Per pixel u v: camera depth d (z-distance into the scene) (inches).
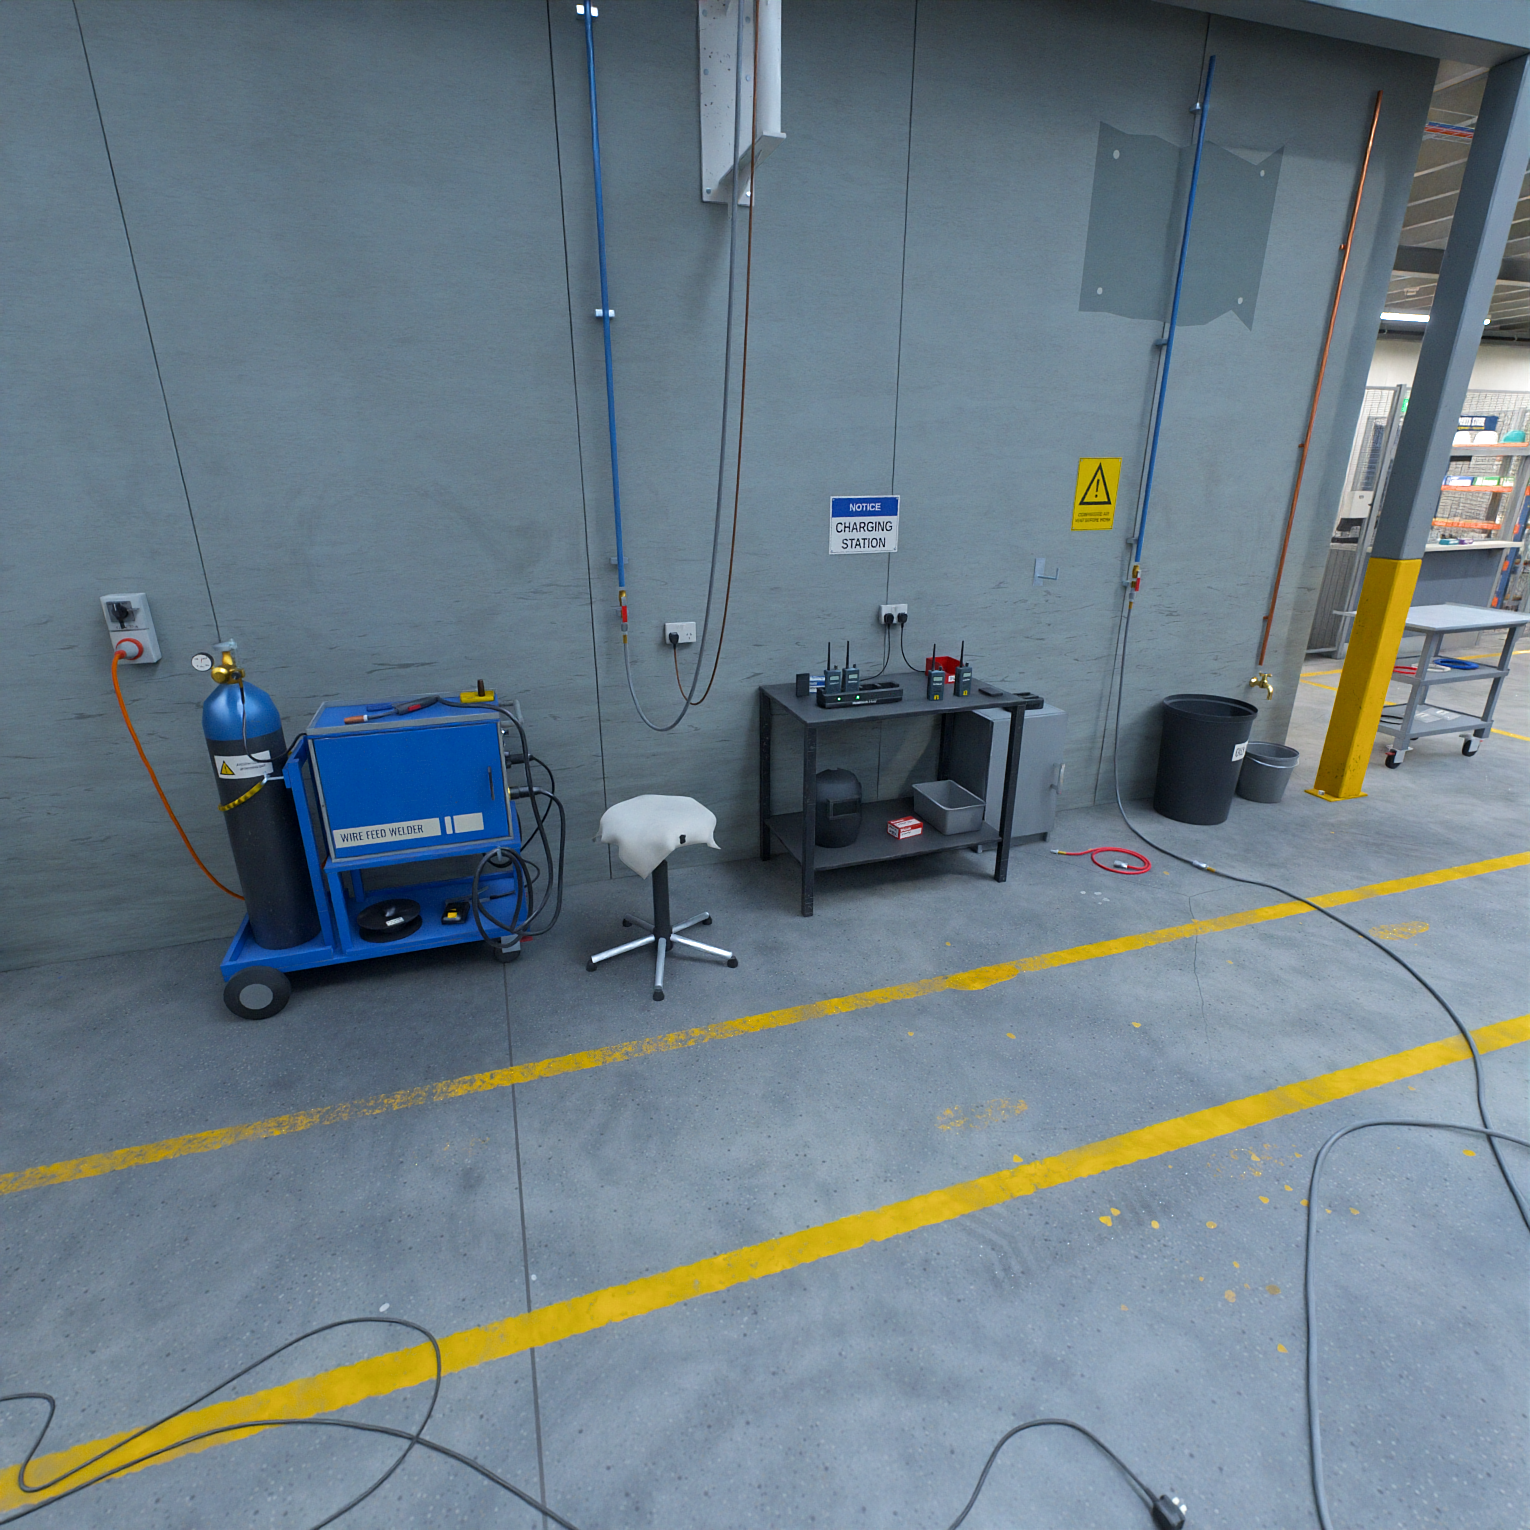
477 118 97.73
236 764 96.67
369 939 107.50
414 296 101.45
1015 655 146.35
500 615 116.75
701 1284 68.53
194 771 110.89
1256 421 146.34
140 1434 57.97
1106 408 136.20
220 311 96.03
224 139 91.30
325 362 100.78
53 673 102.33
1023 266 124.12
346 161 95.21
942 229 118.65
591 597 119.93
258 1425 58.60
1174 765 154.17
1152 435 140.60
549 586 117.56
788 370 118.27
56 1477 55.63
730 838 140.19
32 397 93.25
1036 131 118.35
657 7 99.72
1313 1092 89.11
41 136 86.71
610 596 120.71
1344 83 130.82
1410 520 147.23
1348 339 146.84
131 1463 56.21
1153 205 127.41
